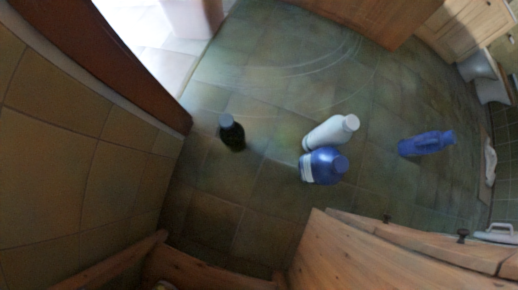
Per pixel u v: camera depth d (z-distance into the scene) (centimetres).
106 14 75.7
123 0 78.8
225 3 79.2
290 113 69.0
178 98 67.0
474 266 6.4
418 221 64.1
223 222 59.6
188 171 62.1
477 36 47.2
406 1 47.1
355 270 26.3
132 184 37.3
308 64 74.1
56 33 8.4
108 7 77.4
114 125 26.6
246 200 61.8
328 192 64.3
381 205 64.6
